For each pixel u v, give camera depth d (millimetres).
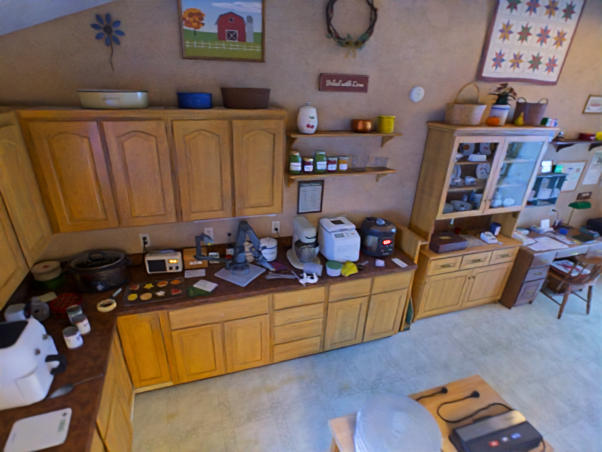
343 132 2632
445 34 2644
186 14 2038
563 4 2841
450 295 3448
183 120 2017
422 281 3257
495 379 2826
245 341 2568
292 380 2760
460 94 2933
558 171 3590
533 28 2859
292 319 2623
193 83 2229
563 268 3622
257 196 2390
